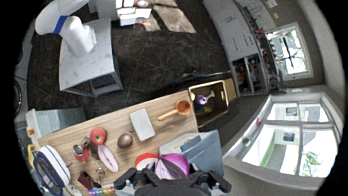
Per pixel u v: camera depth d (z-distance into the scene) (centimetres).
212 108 93.0
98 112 96.0
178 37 155.9
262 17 128.1
